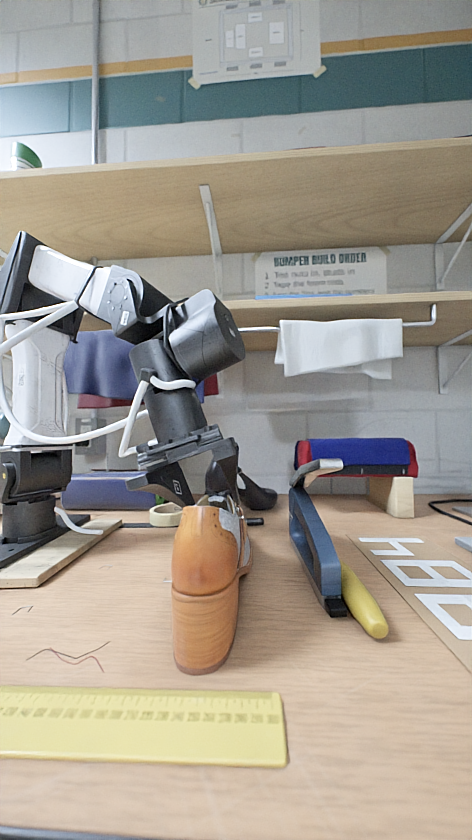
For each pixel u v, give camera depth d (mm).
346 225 644
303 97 746
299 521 314
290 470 717
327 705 149
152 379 214
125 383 482
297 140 743
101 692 155
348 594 227
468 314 518
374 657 181
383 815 105
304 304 477
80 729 136
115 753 125
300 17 749
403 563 310
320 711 146
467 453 692
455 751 127
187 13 775
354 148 480
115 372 481
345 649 188
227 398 733
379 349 469
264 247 715
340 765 122
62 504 557
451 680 163
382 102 732
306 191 554
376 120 732
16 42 803
